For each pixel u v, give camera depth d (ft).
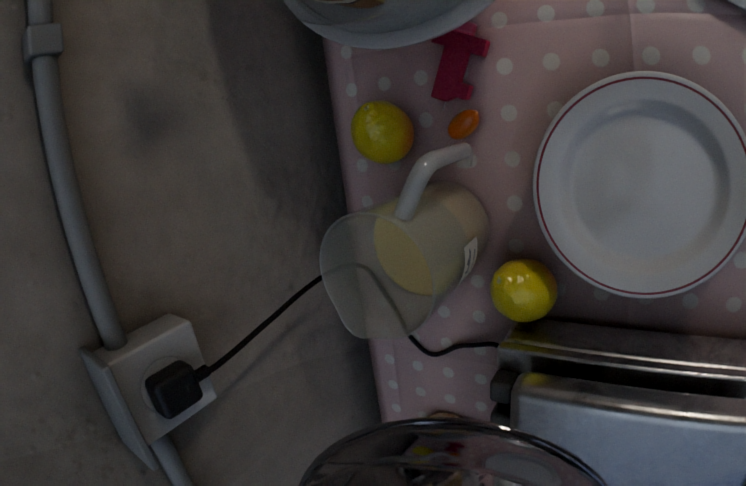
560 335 1.211
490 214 1.370
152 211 1.084
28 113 0.756
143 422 0.941
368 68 1.431
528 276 1.166
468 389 1.666
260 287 1.454
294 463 1.635
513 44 1.139
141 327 1.054
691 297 1.075
